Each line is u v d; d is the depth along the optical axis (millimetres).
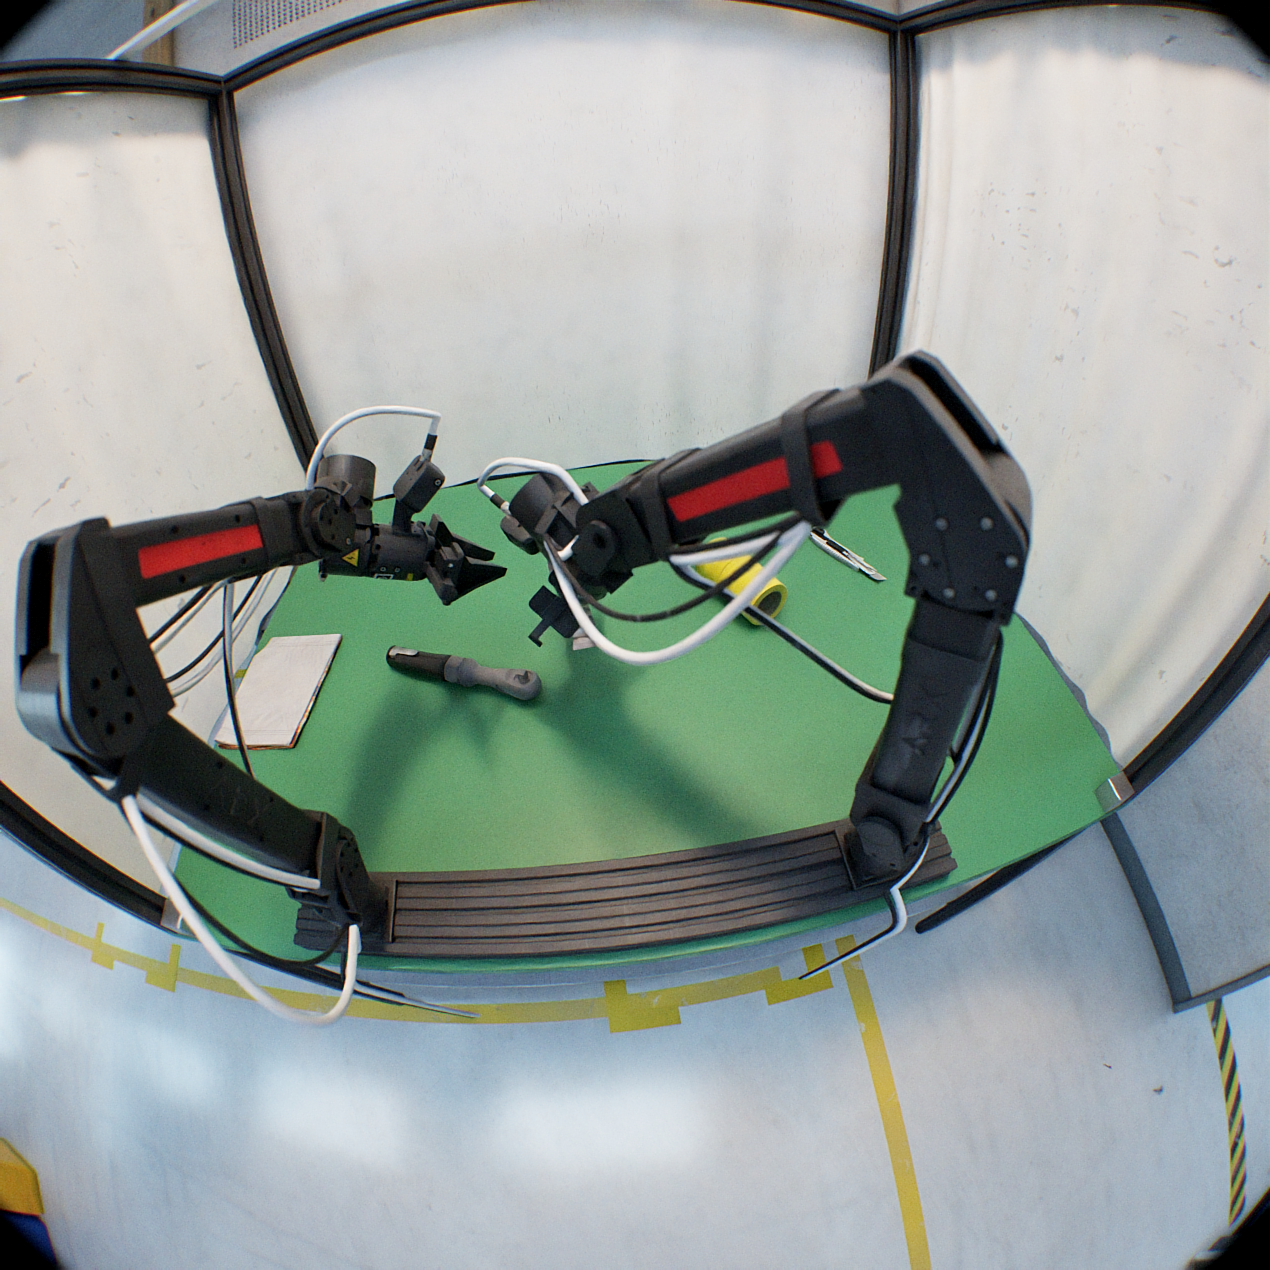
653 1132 734
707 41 487
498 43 461
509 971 427
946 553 205
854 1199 548
